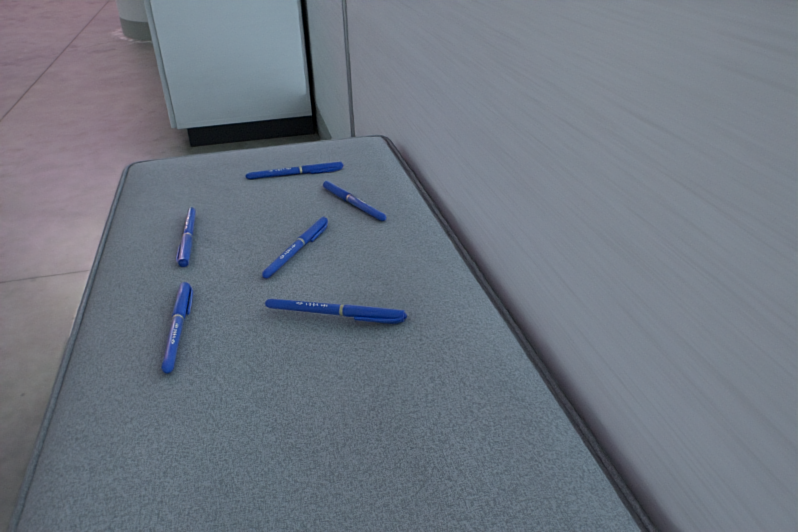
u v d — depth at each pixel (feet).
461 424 1.562
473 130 2.295
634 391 1.481
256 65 7.117
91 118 8.446
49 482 1.465
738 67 1.022
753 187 1.029
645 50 1.250
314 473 1.478
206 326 1.958
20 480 3.306
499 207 2.156
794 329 0.990
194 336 1.912
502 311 2.054
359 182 2.867
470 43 2.193
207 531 1.333
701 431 1.257
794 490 1.040
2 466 3.390
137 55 11.503
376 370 1.763
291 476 1.470
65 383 1.803
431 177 2.954
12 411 3.745
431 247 2.368
